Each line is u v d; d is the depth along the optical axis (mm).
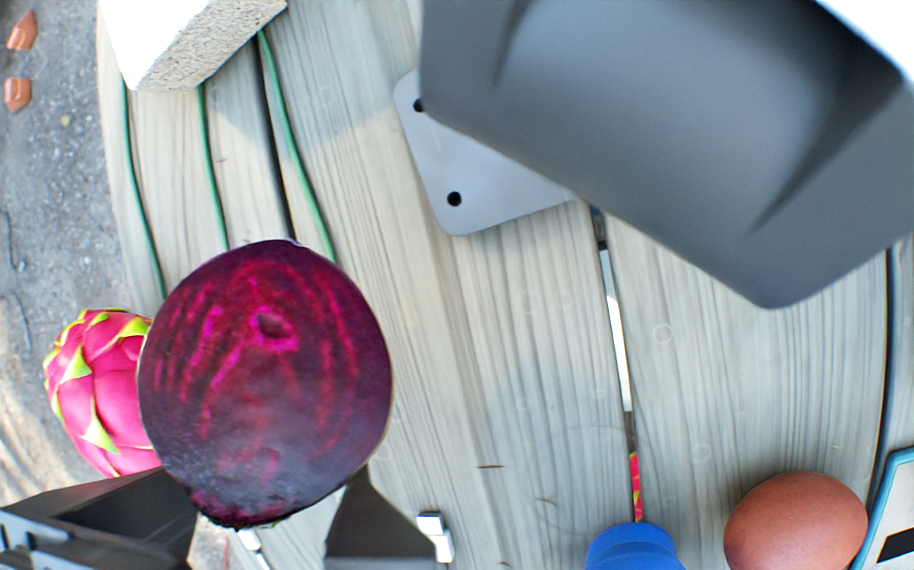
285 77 213
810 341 182
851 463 186
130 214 256
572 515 227
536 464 225
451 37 59
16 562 58
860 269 169
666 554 190
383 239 219
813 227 51
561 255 202
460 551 248
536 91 61
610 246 198
